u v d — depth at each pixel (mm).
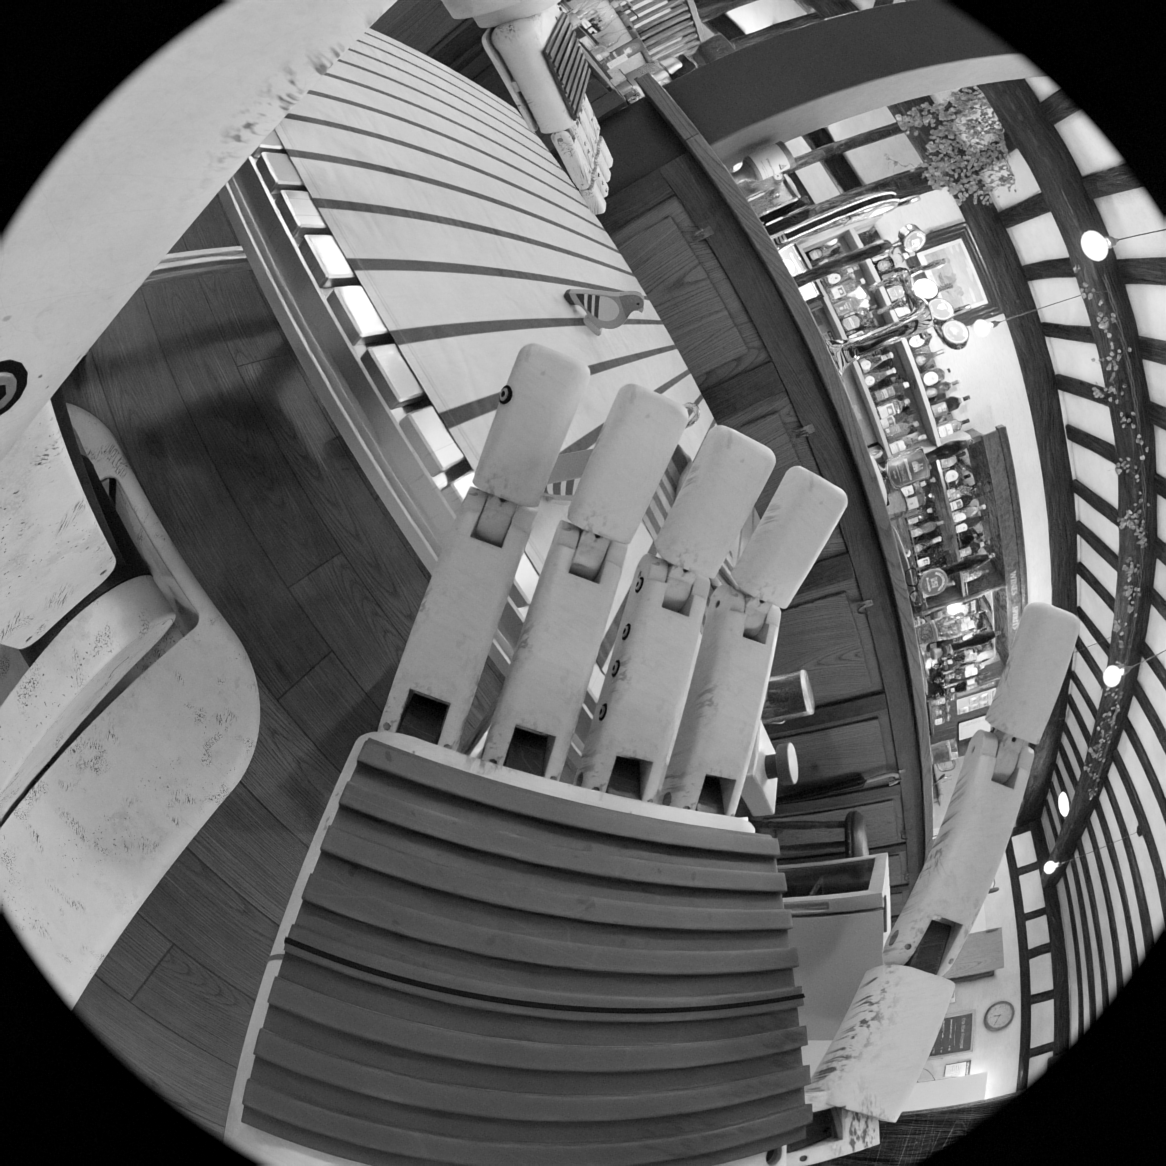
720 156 916
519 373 75
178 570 364
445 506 254
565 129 198
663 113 742
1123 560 1469
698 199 903
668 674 87
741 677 91
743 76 680
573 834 60
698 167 854
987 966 2314
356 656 895
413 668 76
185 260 505
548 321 413
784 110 707
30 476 69
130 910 200
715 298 1036
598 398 449
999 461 2186
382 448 262
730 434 80
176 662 339
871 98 650
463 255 322
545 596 85
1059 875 2556
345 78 237
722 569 589
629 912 51
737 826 73
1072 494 2126
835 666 1449
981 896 53
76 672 163
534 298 405
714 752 86
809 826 1515
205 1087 227
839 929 802
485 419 284
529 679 80
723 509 85
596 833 61
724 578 612
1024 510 2389
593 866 56
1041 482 2236
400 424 236
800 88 650
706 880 59
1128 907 1078
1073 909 2047
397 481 283
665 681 87
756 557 92
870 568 1235
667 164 873
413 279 261
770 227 2228
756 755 366
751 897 60
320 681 808
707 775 97
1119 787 1683
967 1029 2013
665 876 58
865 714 1492
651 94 717
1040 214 1134
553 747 79
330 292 214
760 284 972
